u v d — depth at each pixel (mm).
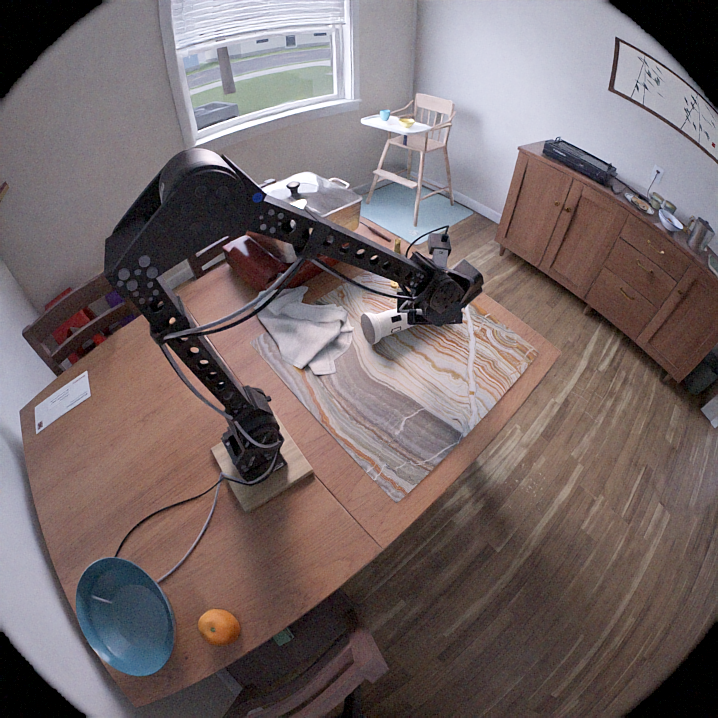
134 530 585
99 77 885
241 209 248
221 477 641
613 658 803
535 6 1019
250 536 599
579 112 1433
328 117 2012
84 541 552
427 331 882
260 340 870
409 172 2690
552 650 913
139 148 1349
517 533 1239
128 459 678
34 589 415
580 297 1860
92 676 351
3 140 660
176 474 666
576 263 1762
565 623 977
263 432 524
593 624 944
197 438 716
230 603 519
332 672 439
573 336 1844
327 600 762
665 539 1099
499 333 879
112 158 1274
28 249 1187
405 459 690
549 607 1034
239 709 439
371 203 2645
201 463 683
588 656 852
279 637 652
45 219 1180
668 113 915
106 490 630
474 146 2229
